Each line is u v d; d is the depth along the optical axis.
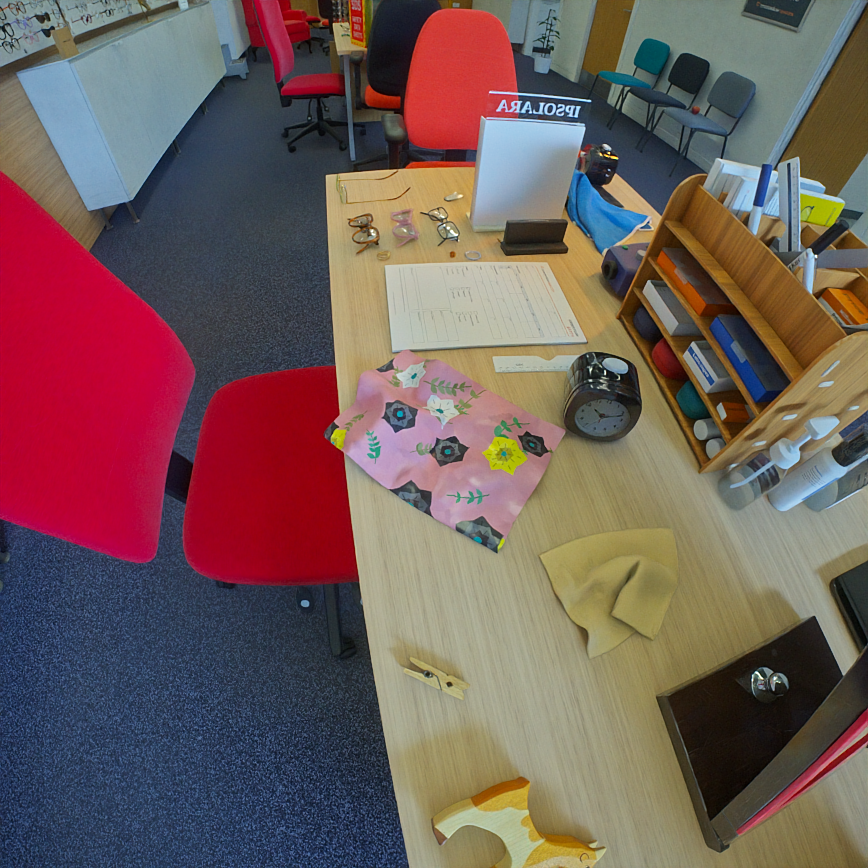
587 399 0.461
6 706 0.813
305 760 0.860
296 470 0.770
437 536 0.447
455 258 0.719
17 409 0.425
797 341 0.360
